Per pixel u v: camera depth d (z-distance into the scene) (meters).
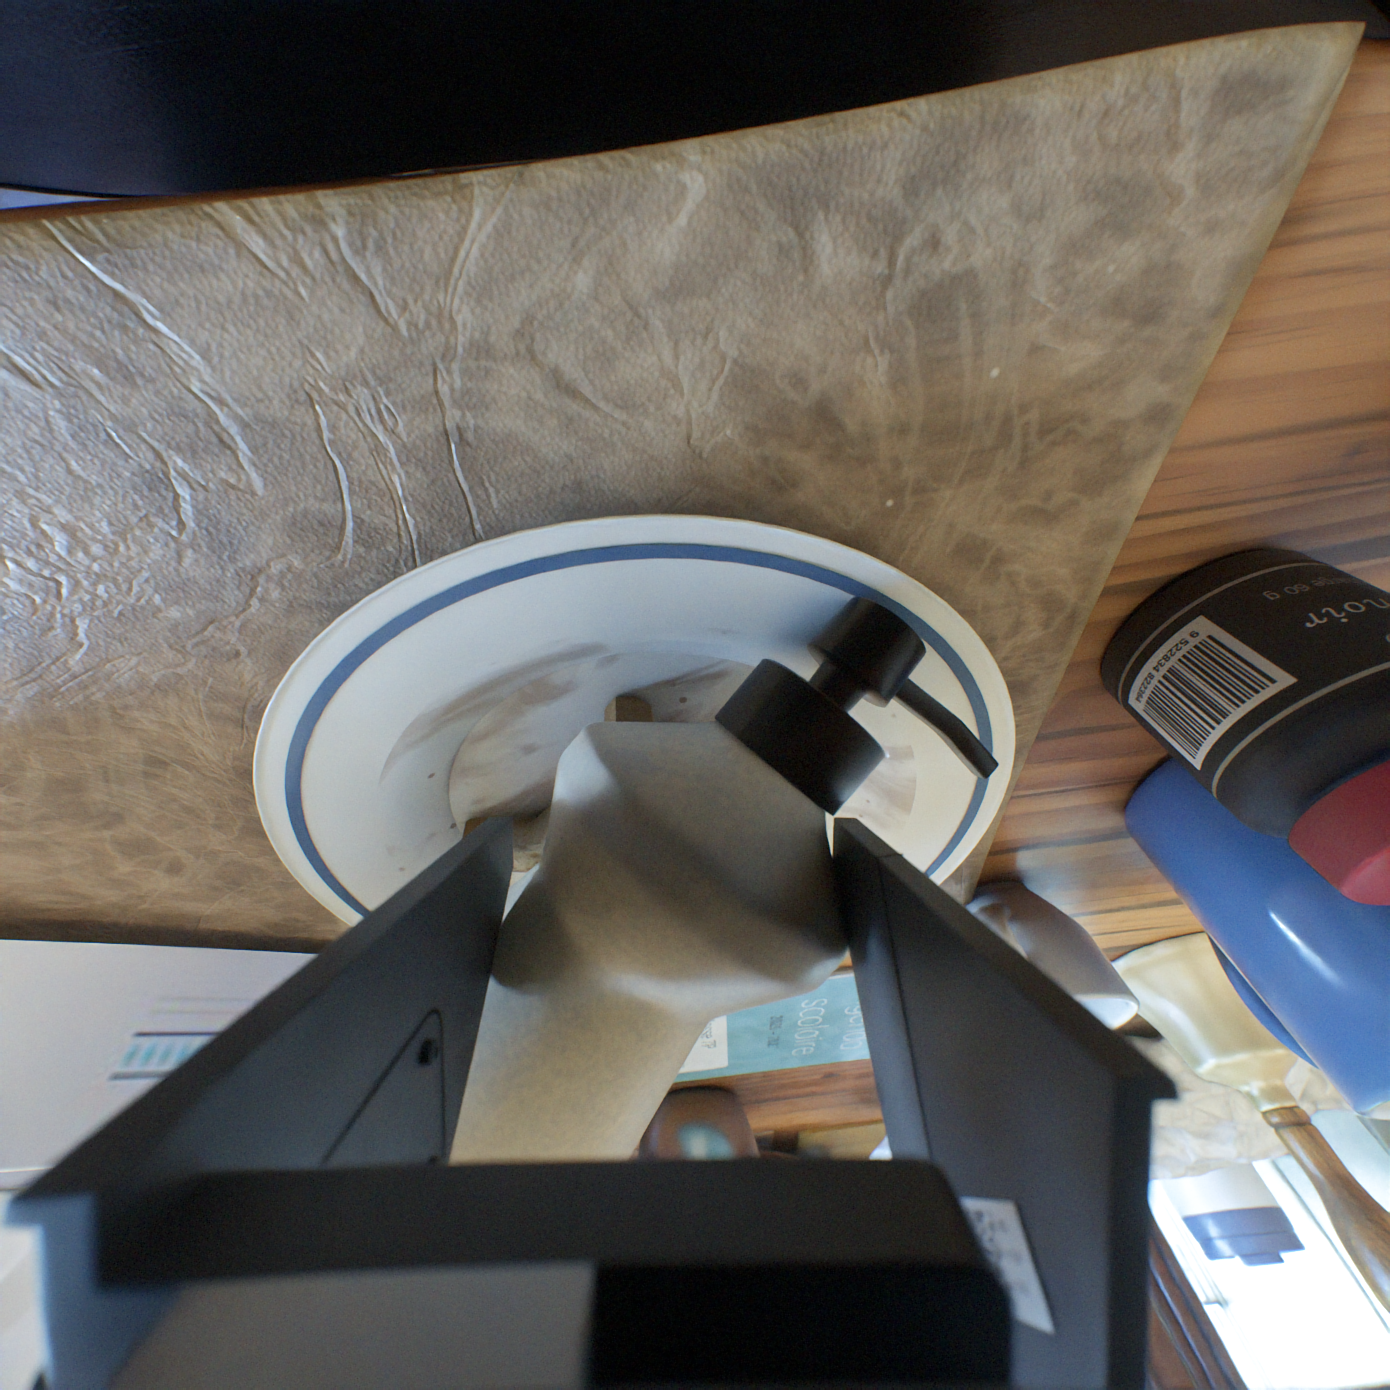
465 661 0.122
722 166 0.088
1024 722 0.182
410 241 0.091
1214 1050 0.297
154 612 0.129
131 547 0.119
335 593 0.130
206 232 0.089
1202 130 0.092
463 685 0.128
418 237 0.090
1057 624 0.155
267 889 0.204
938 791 0.169
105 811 0.170
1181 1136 0.414
